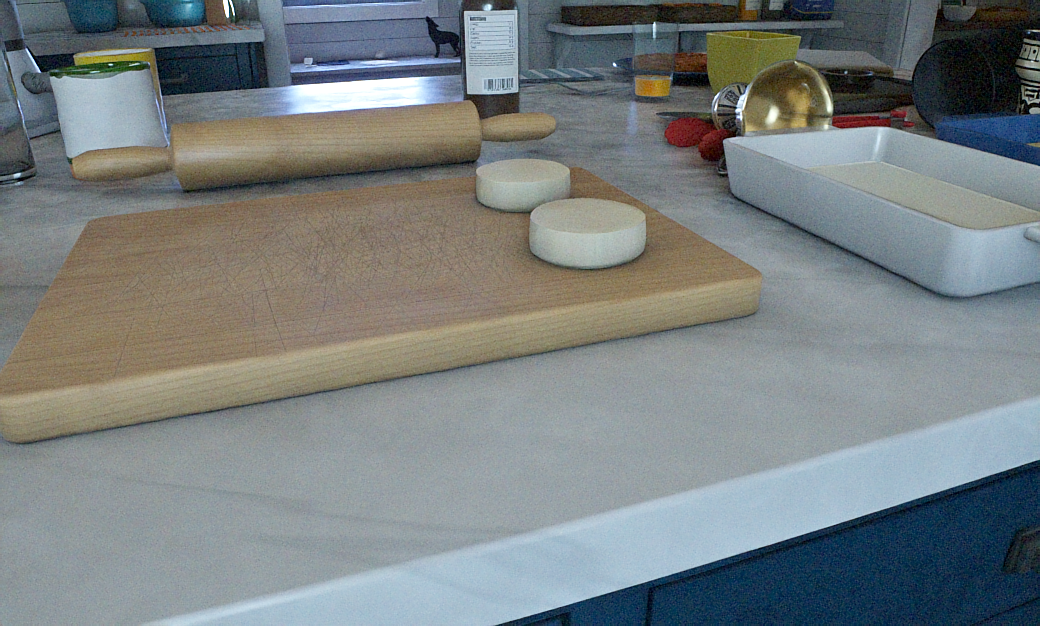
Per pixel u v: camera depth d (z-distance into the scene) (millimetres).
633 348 360
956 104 844
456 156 677
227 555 234
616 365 345
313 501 259
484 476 271
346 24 4838
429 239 439
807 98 659
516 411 310
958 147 556
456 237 441
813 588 363
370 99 1040
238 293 370
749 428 297
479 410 311
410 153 657
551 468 275
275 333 329
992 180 530
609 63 3416
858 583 375
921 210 502
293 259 412
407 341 328
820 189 477
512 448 287
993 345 358
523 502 258
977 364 341
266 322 339
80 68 672
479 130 669
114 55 749
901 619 406
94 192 626
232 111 976
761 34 967
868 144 622
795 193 503
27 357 310
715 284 375
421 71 4665
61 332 331
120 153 593
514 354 349
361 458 281
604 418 305
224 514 252
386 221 470
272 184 638
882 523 361
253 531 244
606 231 386
